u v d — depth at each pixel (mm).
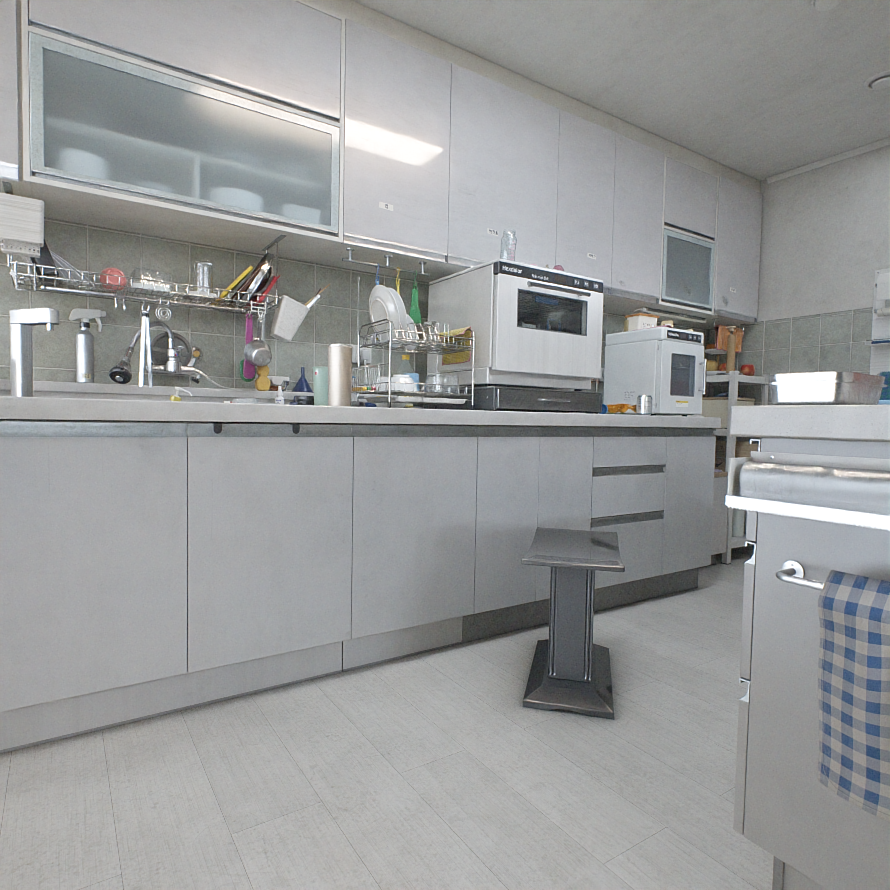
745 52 2392
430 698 1731
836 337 3310
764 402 3591
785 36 2289
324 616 1783
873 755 763
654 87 2655
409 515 1931
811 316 3419
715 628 2370
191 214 1865
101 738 1485
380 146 2195
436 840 1149
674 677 1906
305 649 1824
